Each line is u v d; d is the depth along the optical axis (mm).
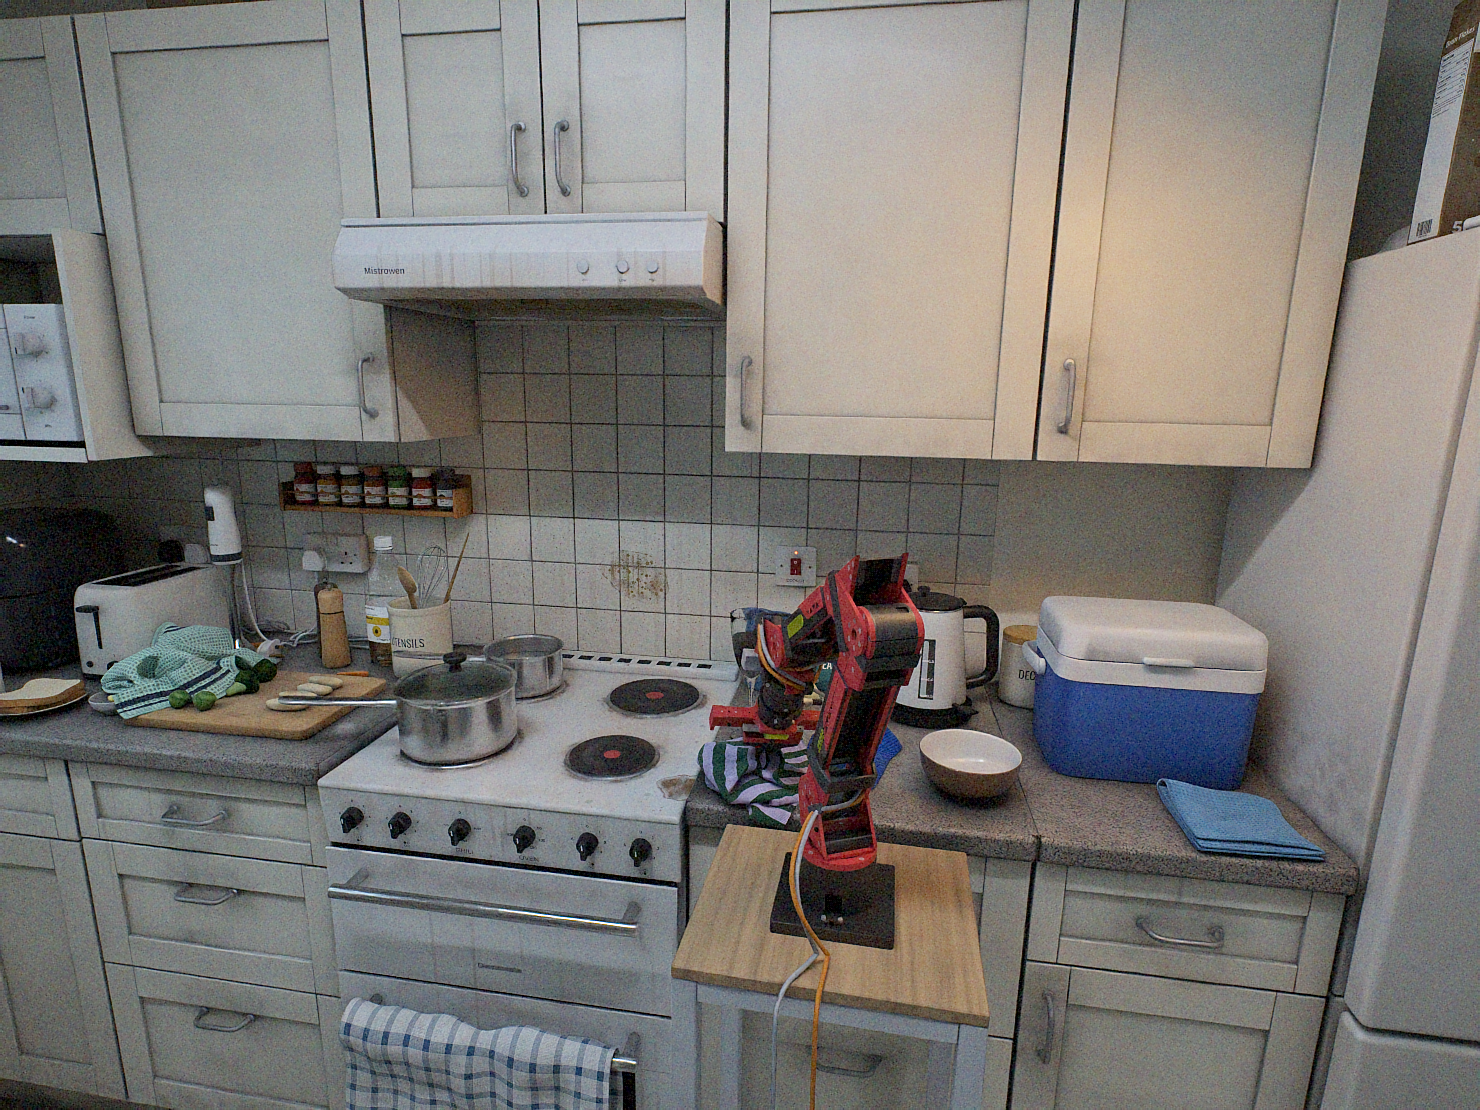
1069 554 1567
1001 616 1615
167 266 1419
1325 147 1086
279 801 1294
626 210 1259
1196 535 1521
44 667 1648
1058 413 1215
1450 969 981
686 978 851
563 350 1651
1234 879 1038
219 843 1333
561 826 1185
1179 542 1528
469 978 1267
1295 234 1120
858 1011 820
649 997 1217
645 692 1595
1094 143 1131
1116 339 1186
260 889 1339
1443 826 947
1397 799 969
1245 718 1178
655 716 1488
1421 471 956
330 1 1268
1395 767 976
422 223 1207
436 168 1303
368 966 1296
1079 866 1072
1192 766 1207
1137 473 1515
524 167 1272
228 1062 1445
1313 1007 1076
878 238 1213
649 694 1584
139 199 1401
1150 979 1106
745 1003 845
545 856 1209
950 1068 1197
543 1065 1178
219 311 1421
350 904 1276
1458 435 915
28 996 1496
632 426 1660
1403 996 998
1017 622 1612
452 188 1298
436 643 1611
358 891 1197
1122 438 1207
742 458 1636
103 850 1379
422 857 1239
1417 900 970
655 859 1175
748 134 1206
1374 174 1352
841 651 821
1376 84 1325
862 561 795
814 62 1177
